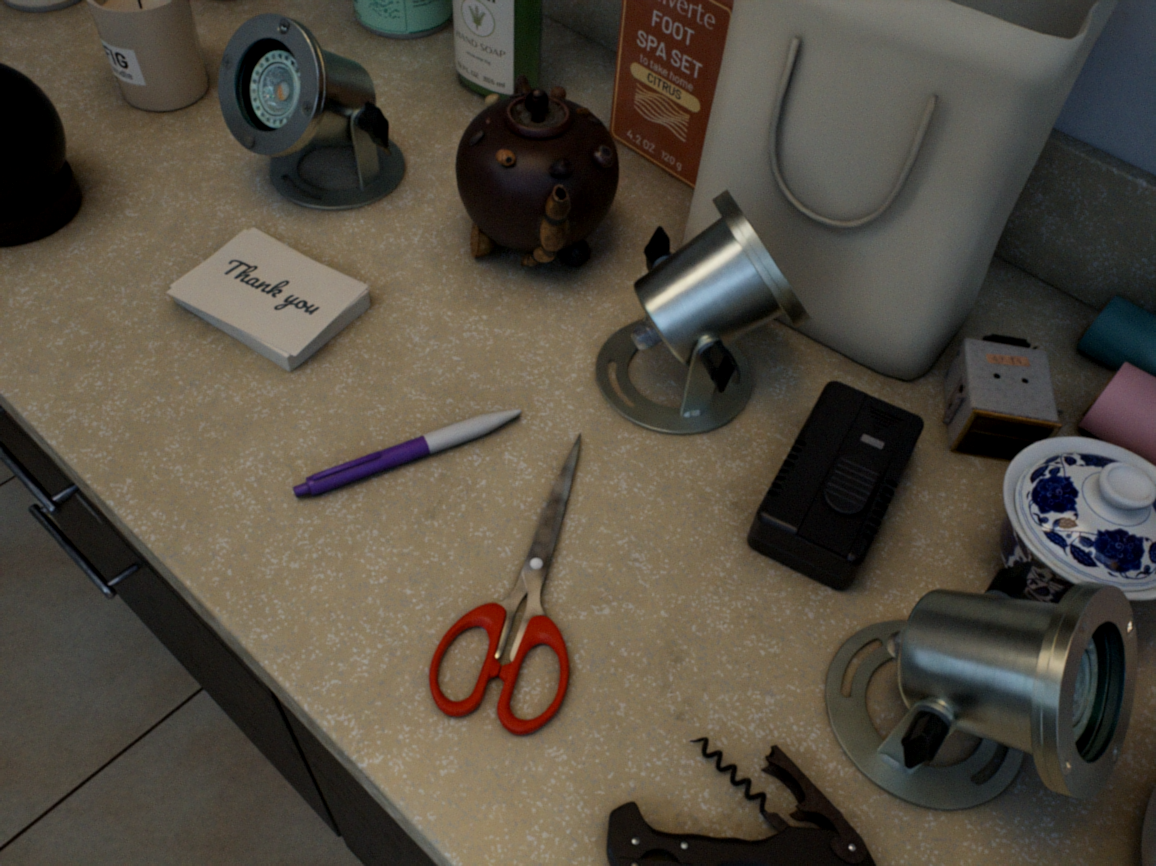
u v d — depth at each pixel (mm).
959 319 639
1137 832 466
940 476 592
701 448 594
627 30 708
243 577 522
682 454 591
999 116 489
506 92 789
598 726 483
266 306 627
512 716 478
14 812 1294
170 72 749
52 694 1395
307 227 698
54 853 1265
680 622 521
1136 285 661
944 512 575
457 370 622
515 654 498
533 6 742
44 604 1480
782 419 612
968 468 597
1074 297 697
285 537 539
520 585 525
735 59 562
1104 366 657
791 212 603
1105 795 476
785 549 534
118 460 565
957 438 593
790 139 569
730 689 499
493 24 746
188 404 593
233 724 1383
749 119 578
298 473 566
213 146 749
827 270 613
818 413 573
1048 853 458
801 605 531
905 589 541
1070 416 628
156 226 689
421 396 607
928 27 481
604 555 544
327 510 552
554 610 521
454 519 553
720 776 471
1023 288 701
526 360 631
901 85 508
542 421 600
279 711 887
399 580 527
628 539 551
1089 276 680
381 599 519
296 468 568
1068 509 488
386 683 490
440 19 859
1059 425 569
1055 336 672
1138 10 582
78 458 564
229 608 511
